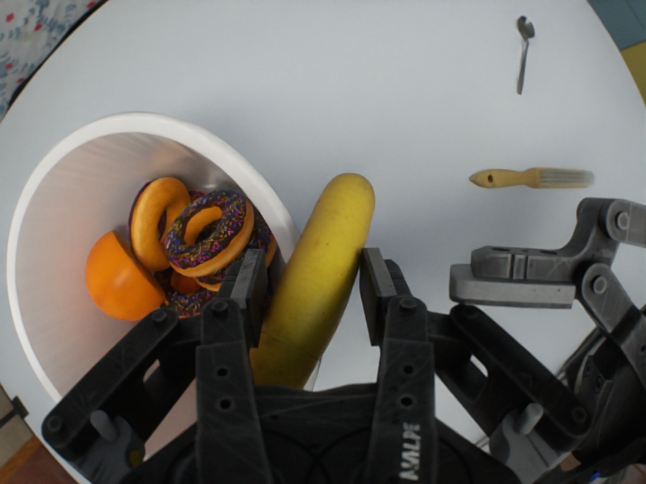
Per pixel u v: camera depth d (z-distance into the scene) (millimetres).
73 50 384
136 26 389
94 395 57
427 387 60
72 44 381
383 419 54
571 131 438
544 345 484
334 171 435
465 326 84
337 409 63
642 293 491
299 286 121
